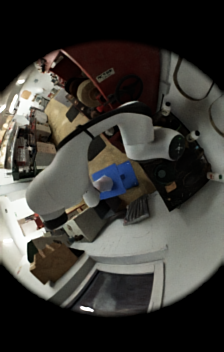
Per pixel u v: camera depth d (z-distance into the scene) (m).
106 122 0.120
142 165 0.542
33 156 1.492
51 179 0.111
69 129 1.925
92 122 0.111
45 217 0.142
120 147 0.912
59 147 0.109
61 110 2.095
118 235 0.755
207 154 0.297
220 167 0.200
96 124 0.115
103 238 0.853
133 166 1.382
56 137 2.246
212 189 0.284
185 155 0.393
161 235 0.400
